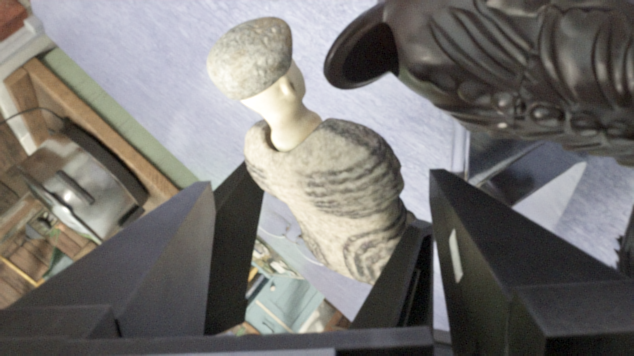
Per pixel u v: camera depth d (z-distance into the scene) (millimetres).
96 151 1010
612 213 277
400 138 353
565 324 72
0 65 677
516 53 140
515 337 83
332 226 186
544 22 134
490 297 95
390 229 177
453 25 148
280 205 637
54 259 2001
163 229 121
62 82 996
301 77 164
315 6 302
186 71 499
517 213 118
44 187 963
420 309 179
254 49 146
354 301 769
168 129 692
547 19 133
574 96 136
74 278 101
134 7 461
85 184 991
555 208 273
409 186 397
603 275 90
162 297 108
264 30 150
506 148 292
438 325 609
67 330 78
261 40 148
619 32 127
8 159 1426
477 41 143
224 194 210
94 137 1053
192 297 130
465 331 116
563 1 132
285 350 65
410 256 163
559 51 134
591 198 279
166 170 1080
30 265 3243
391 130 353
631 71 125
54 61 1006
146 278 100
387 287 160
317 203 169
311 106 397
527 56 138
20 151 1462
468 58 147
